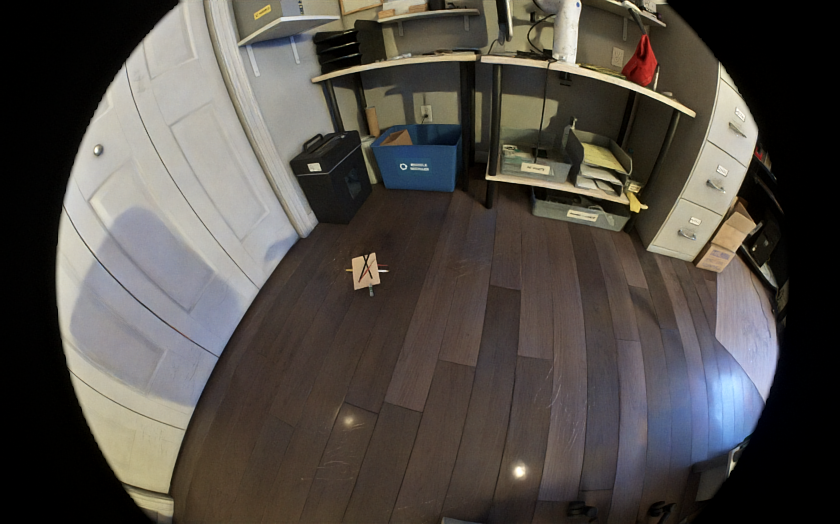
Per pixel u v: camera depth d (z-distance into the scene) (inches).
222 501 16.67
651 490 13.37
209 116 22.01
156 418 17.58
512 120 50.24
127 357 14.98
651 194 34.57
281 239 43.09
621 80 19.94
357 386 28.17
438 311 34.11
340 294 37.69
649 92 18.91
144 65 7.99
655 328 27.09
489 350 29.64
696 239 29.29
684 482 11.46
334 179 41.40
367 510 18.44
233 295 33.60
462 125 40.86
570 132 39.39
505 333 30.85
